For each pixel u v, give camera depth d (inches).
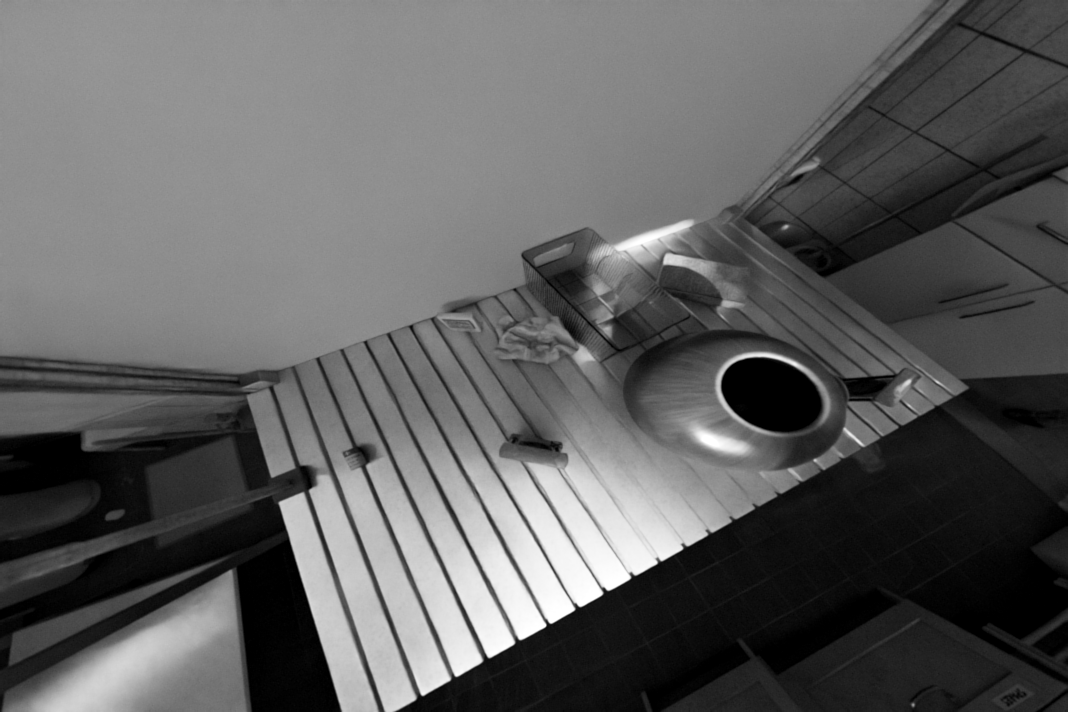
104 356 11.96
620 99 10.31
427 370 19.43
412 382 19.12
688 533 15.72
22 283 8.17
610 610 35.81
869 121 36.57
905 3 11.38
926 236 30.28
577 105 9.86
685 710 29.34
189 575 29.89
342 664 13.58
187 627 28.24
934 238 29.87
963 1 11.31
